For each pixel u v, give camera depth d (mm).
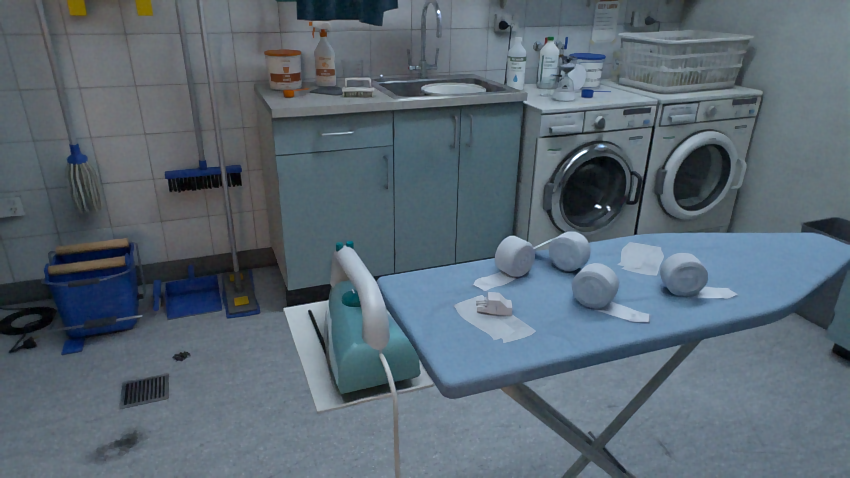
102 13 2377
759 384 2212
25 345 2347
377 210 2558
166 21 2463
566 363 878
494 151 2653
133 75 2497
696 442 1935
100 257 2621
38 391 2132
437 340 910
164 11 2447
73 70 2415
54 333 2463
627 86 3012
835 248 1239
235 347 2380
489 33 2982
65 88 2431
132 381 2177
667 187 2885
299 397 2106
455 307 995
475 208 2734
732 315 991
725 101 2857
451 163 2599
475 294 1042
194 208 2793
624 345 911
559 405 2084
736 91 2895
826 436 1975
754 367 2305
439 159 2570
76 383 2172
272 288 2819
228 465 1820
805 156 2793
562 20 3098
